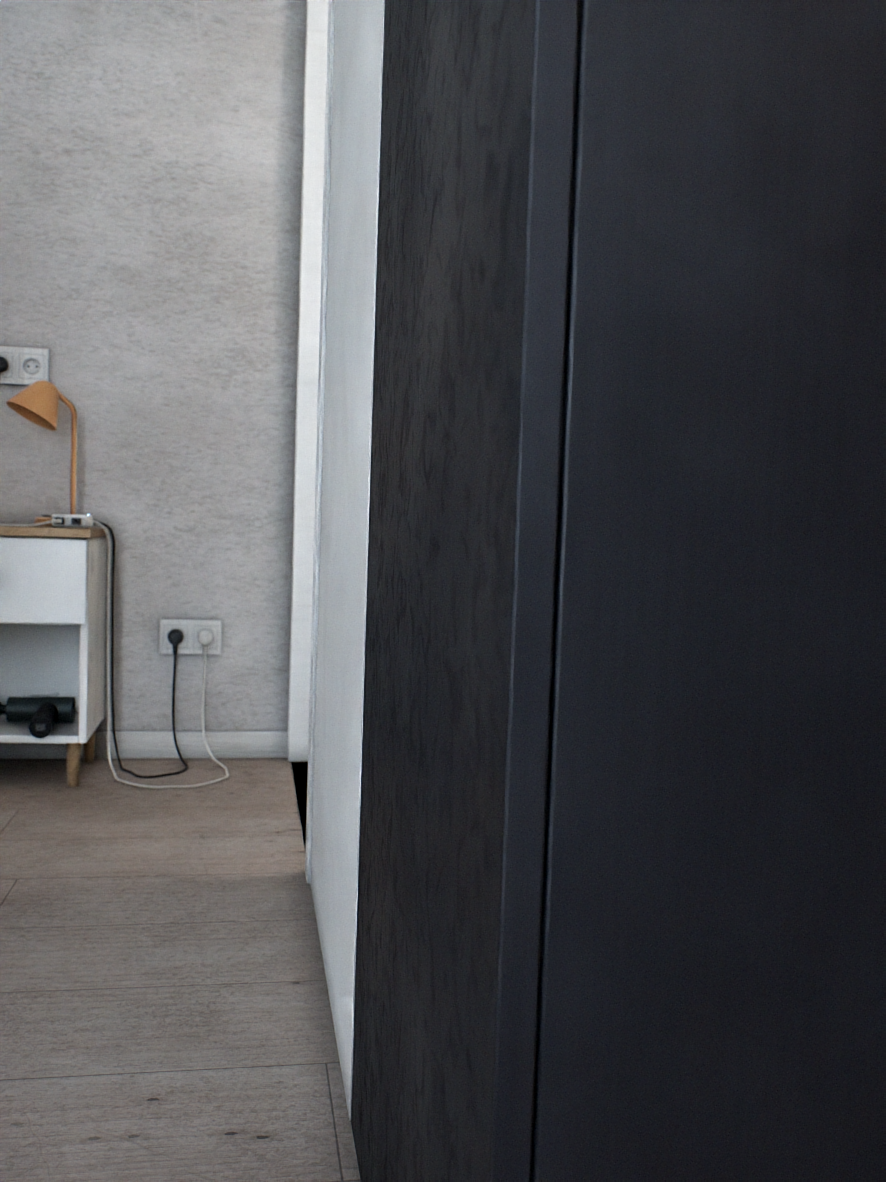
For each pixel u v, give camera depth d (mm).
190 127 2614
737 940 507
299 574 2683
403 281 853
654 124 473
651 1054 503
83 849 1955
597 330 475
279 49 2637
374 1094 916
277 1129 1084
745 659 498
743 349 487
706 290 482
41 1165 1011
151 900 1711
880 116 491
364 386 1123
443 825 630
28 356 2578
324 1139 1070
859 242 493
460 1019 569
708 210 480
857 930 517
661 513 486
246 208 2650
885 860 517
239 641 2719
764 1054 513
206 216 2635
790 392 492
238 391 2676
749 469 492
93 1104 1118
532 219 467
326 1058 1230
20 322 2579
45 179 2567
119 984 1403
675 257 479
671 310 480
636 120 472
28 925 1591
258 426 2690
